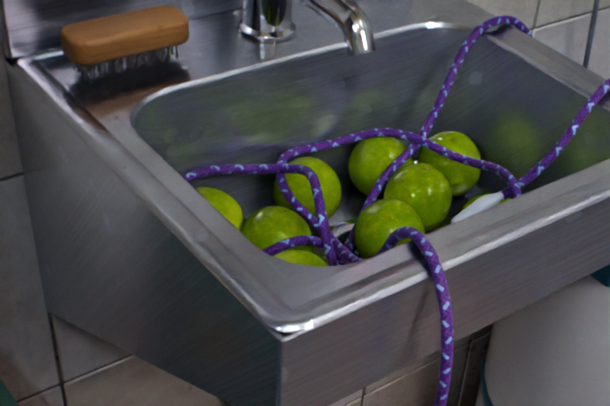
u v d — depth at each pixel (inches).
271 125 31.43
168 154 29.30
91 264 29.19
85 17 29.39
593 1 46.37
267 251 28.31
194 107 29.22
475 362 58.77
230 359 23.36
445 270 23.37
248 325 21.86
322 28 32.52
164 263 24.51
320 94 32.17
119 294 28.12
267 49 30.93
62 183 28.66
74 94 27.55
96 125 26.33
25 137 29.94
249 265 22.53
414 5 34.77
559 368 43.89
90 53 27.48
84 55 27.45
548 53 32.81
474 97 34.73
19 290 34.08
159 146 28.85
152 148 26.08
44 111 27.67
